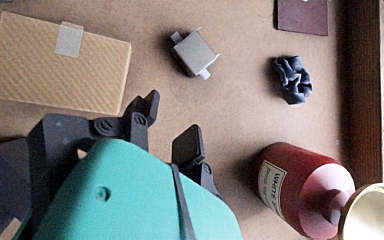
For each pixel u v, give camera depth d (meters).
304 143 0.382
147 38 0.288
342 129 0.413
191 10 0.308
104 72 0.221
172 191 0.089
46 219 0.058
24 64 0.199
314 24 0.372
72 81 0.212
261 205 0.355
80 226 0.054
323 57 0.393
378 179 0.371
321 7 0.379
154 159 0.097
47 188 0.068
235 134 0.336
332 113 0.403
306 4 0.368
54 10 0.252
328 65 0.397
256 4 0.343
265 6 0.349
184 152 0.162
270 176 0.301
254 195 0.350
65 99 0.210
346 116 0.416
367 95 0.379
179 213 0.082
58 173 0.073
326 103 0.398
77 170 0.070
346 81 0.414
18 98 0.198
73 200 0.059
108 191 0.067
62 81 0.209
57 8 0.253
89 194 0.062
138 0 0.283
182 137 0.179
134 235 0.062
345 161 0.417
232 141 0.334
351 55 0.402
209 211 0.101
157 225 0.070
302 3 0.365
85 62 0.215
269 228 0.361
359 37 0.386
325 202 0.252
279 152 0.322
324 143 0.398
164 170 0.096
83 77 0.215
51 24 0.205
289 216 0.264
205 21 0.315
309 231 0.259
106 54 0.222
